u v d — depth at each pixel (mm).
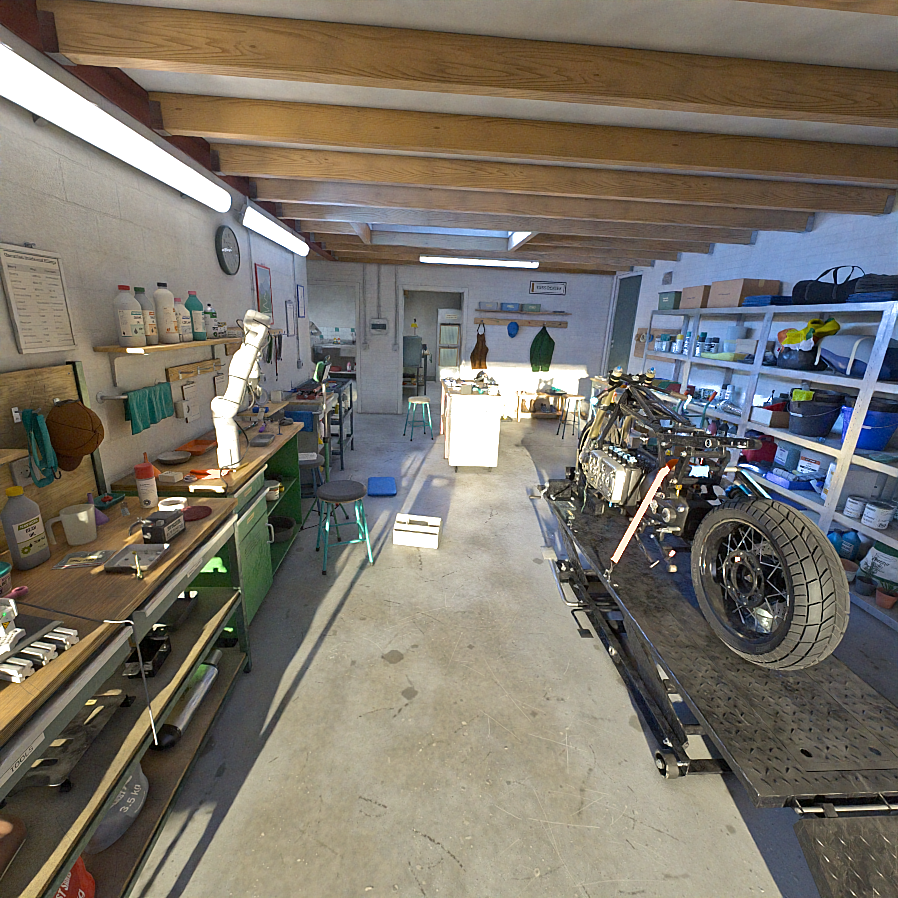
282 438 2589
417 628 2334
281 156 2612
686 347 4529
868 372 2585
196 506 1673
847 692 1551
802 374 3032
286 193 3207
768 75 1588
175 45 1461
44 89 1312
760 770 1262
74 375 1579
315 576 2758
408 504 3882
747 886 1306
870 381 2572
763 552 1712
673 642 1763
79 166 1623
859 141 2199
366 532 2845
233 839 1368
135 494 1839
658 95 1585
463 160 2675
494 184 2723
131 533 1473
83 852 1221
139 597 1162
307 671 2023
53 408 1453
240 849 1344
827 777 1250
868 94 1625
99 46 1449
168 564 1304
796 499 3058
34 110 1337
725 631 1719
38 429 1378
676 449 4754
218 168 2607
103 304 1762
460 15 1412
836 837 1135
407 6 1381
